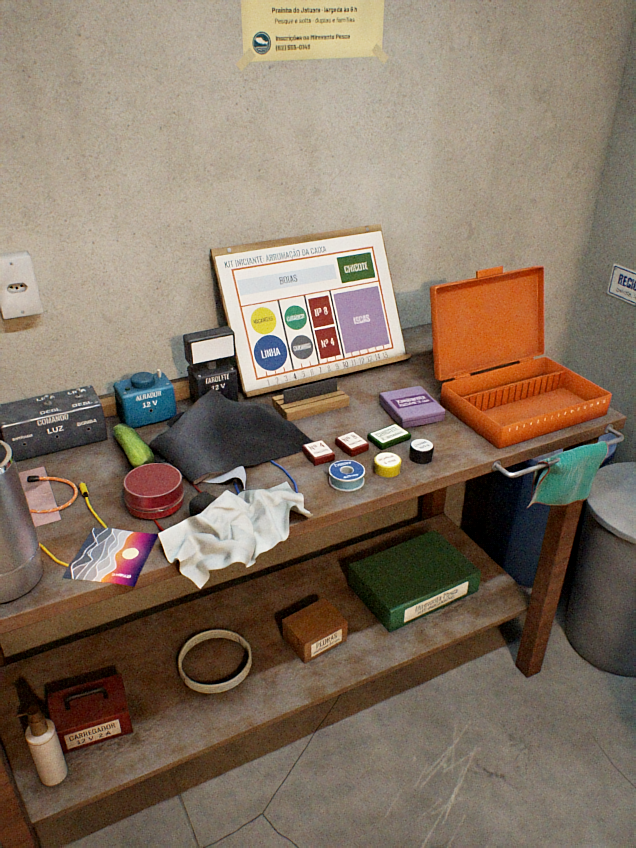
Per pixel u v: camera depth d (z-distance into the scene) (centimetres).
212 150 146.4
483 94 169.3
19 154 130.7
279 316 160.2
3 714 160.5
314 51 146.2
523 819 162.5
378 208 170.9
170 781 170.2
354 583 191.3
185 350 148.3
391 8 149.4
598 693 191.5
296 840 158.5
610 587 182.4
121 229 145.5
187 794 167.5
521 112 176.7
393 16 150.4
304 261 162.4
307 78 148.3
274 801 166.1
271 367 159.7
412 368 170.4
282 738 180.0
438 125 167.7
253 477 132.5
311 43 145.2
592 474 145.7
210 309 163.3
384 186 168.8
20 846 133.1
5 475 97.1
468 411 146.5
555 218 198.6
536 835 159.5
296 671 170.7
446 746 178.1
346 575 198.5
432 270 187.4
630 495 180.8
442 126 168.3
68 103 130.4
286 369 161.1
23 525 102.2
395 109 160.7
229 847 157.2
